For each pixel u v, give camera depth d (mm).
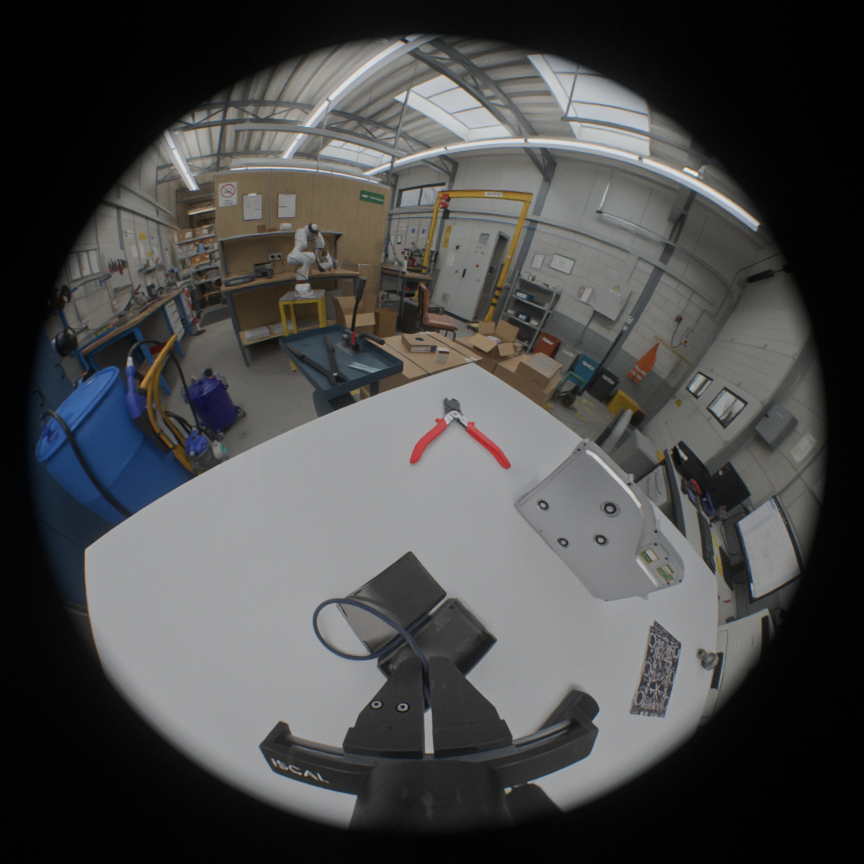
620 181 1022
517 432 393
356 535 209
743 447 535
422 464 296
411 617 159
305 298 1377
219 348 1974
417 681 77
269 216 1219
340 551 193
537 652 141
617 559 153
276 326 1916
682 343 1693
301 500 221
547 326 3462
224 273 1328
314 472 251
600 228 1810
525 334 3885
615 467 151
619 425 545
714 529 469
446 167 2513
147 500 376
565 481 194
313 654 116
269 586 147
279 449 261
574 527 196
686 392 1671
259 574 151
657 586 111
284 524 196
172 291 1398
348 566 184
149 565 94
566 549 211
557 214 2142
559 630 158
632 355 2492
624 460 1265
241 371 1705
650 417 2520
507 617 170
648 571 123
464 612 163
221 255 1167
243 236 1093
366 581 178
